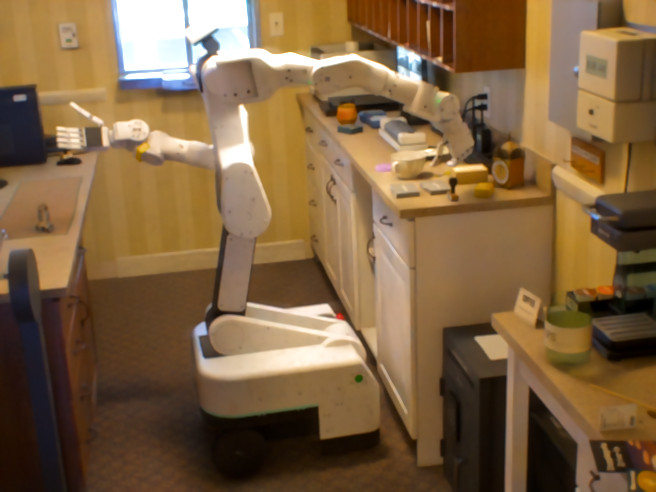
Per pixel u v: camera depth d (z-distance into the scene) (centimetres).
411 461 323.9
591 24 246.4
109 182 492.2
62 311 284.4
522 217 298.7
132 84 478.8
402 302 311.3
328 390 314.0
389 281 327.9
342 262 420.0
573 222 285.9
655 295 196.1
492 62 309.6
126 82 478.0
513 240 300.6
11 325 279.7
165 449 338.1
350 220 390.4
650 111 226.7
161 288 489.3
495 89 342.4
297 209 514.3
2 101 415.1
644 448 156.0
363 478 315.3
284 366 310.4
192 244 510.1
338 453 330.7
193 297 475.6
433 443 318.4
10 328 279.9
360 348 330.1
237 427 311.3
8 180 402.7
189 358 408.6
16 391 286.2
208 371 309.7
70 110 477.7
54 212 353.4
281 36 484.6
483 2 303.0
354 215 386.8
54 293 279.0
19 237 325.9
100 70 474.3
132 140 321.3
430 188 304.0
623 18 243.2
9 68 466.5
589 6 246.5
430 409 314.2
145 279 502.9
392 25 390.1
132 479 320.6
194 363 328.1
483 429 271.2
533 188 305.4
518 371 211.4
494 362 274.6
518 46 309.5
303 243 519.7
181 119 488.7
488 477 276.7
